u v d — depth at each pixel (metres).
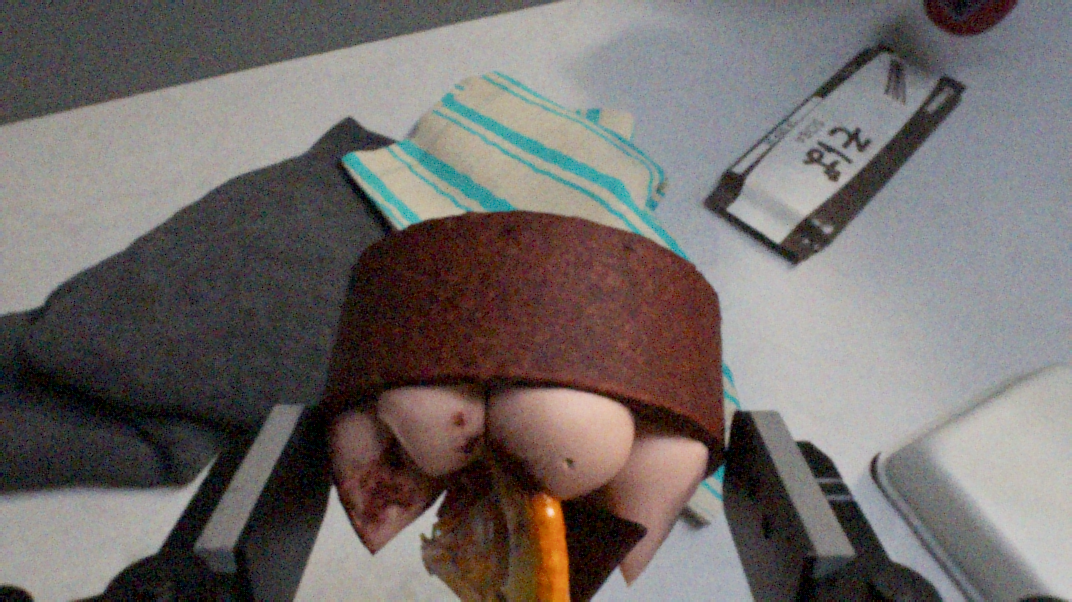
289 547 0.113
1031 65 0.581
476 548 0.127
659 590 0.347
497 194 0.452
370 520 0.122
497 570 0.121
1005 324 0.438
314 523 0.126
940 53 0.586
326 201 0.439
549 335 0.109
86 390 0.344
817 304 0.443
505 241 0.116
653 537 0.122
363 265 0.131
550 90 0.546
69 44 0.486
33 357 0.328
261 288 0.369
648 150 0.513
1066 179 0.509
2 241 0.453
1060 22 0.616
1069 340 0.433
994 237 0.477
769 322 0.435
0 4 0.451
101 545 0.351
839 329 0.433
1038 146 0.528
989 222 0.484
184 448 0.355
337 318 0.377
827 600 0.093
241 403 0.348
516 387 0.109
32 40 0.475
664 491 0.120
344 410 0.126
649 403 0.110
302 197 0.433
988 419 0.362
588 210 0.421
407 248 0.123
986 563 0.338
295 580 0.116
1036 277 0.459
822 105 0.518
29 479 0.350
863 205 0.472
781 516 0.104
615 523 0.123
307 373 0.358
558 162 0.451
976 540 0.339
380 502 0.121
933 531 0.359
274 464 0.111
